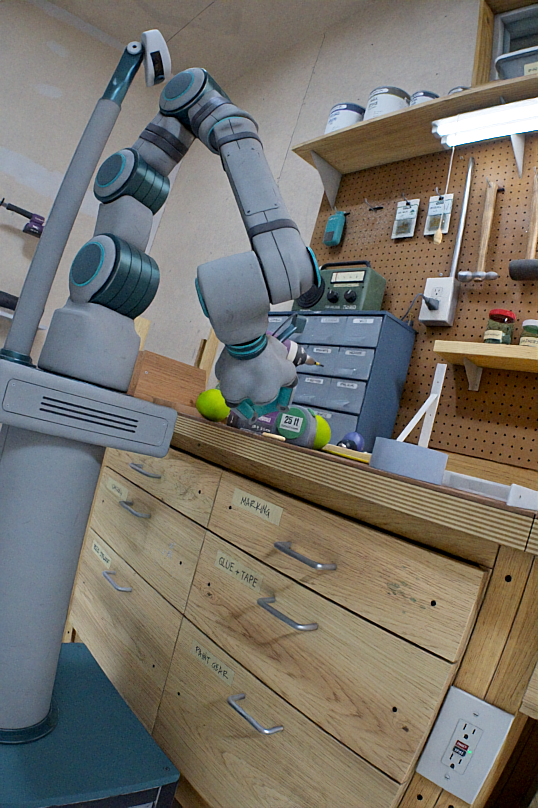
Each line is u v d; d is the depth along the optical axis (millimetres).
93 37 2578
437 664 514
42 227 2507
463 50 1497
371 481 629
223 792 692
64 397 617
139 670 958
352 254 1658
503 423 1123
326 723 598
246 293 556
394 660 556
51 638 675
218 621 814
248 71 2794
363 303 1410
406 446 637
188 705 815
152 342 2708
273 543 766
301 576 706
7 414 572
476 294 1259
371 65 1880
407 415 1343
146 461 1132
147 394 1278
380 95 1477
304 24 2269
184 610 896
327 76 2111
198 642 839
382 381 1302
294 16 2224
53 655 687
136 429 691
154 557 1012
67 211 833
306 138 2101
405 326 1339
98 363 680
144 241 764
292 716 643
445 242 1373
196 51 2694
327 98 2061
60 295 2778
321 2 2074
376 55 1871
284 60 2481
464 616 509
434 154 1473
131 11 2389
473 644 507
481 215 1294
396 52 1776
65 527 669
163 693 878
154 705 890
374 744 536
